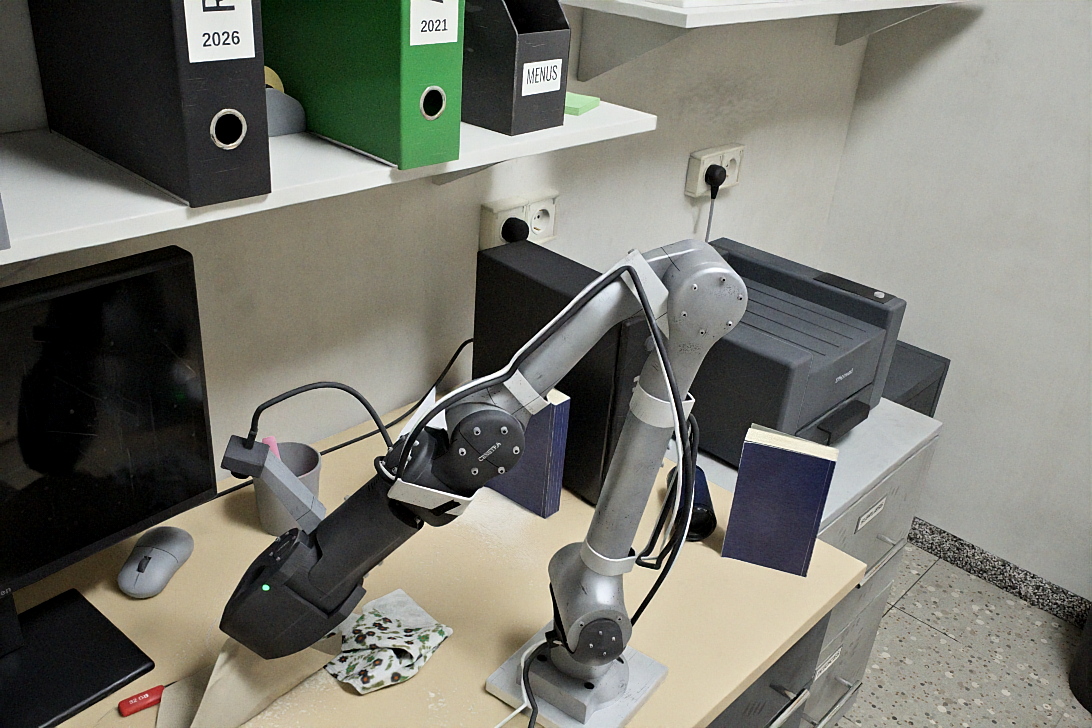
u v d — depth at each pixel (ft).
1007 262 7.097
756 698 3.903
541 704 3.224
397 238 4.586
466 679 3.372
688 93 5.875
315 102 3.330
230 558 3.843
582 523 4.223
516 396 2.701
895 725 6.503
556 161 5.218
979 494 7.791
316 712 3.194
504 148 3.480
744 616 3.768
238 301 4.065
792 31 6.482
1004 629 7.445
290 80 3.400
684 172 6.169
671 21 4.141
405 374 4.980
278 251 4.117
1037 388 7.218
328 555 2.843
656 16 4.186
